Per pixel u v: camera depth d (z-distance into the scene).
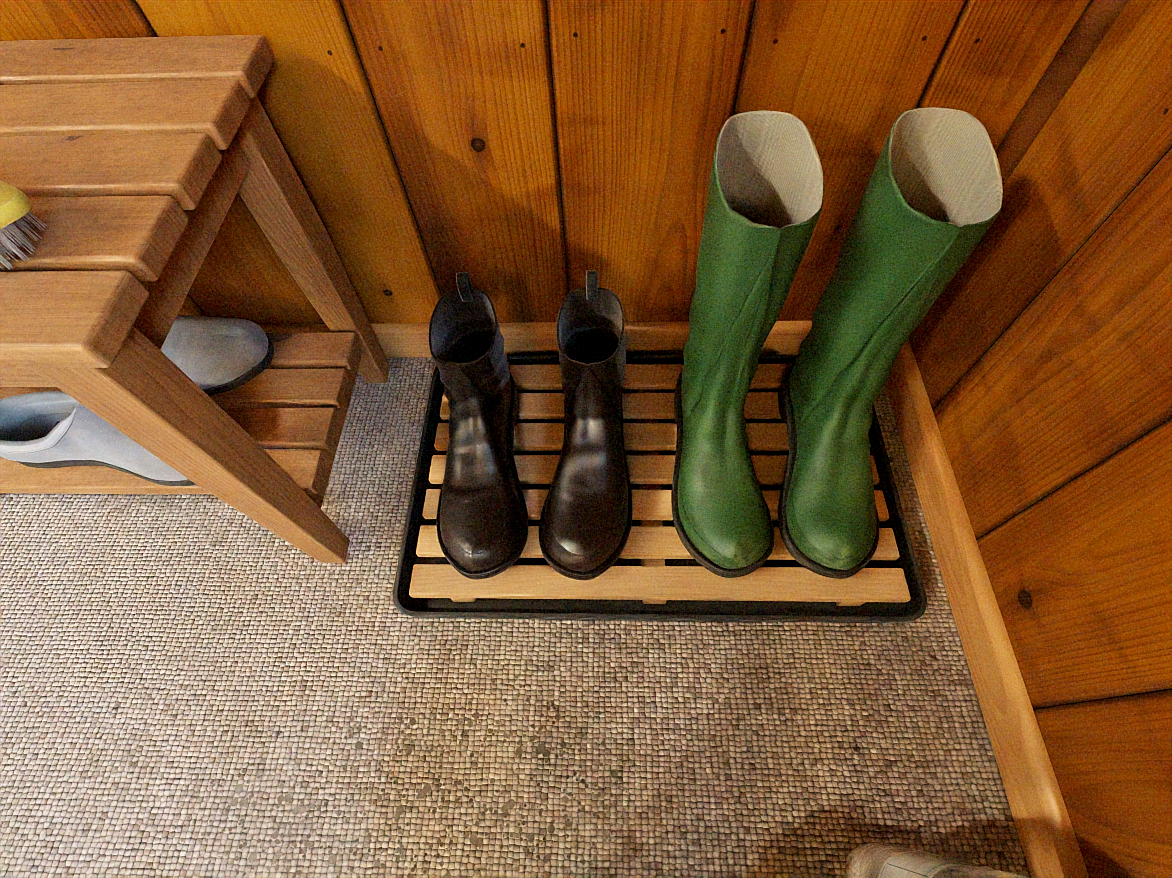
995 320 0.624
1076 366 0.516
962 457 0.681
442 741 0.625
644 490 0.725
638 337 0.841
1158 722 0.439
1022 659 0.583
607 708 0.636
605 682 0.649
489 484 0.669
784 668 0.651
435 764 0.614
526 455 0.755
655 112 0.568
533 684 0.651
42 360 0.339
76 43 0.501
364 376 0.853
